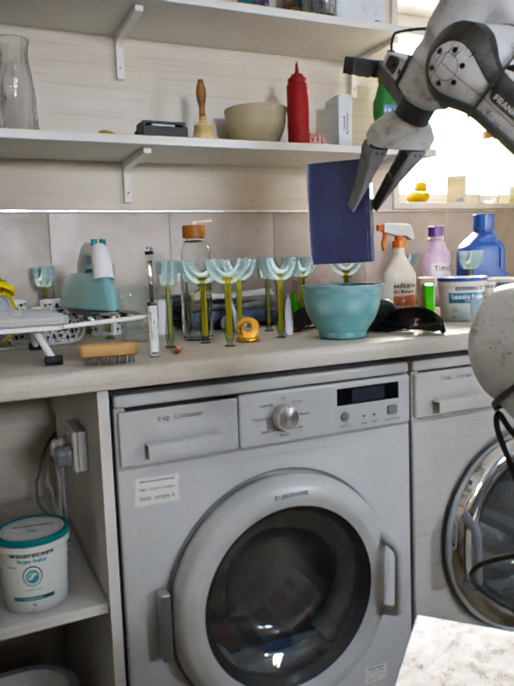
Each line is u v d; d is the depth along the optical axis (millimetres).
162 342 1360
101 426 1051
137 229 1670
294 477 1191
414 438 1336
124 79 1634
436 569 1390
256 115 1604
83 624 1388
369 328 1431
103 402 1049
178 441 1093
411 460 1345
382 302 1380
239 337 1311
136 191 1670
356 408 1266
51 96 1567
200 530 1135
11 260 1552
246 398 1165
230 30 1599
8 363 1130
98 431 1057
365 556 1266
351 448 1274
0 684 1317
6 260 1547
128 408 1136
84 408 1163
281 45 1722
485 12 870
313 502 1196
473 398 1353
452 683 629
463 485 1378
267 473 1210
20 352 1281
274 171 1826
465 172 2299
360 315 1262
